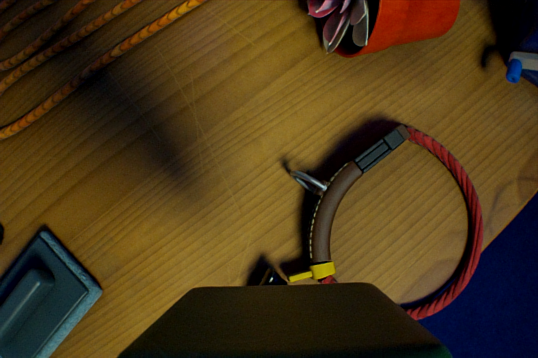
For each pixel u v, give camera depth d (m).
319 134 0.315
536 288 1.063
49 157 0.311
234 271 0.293
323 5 0.278
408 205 0.304
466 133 0.316
